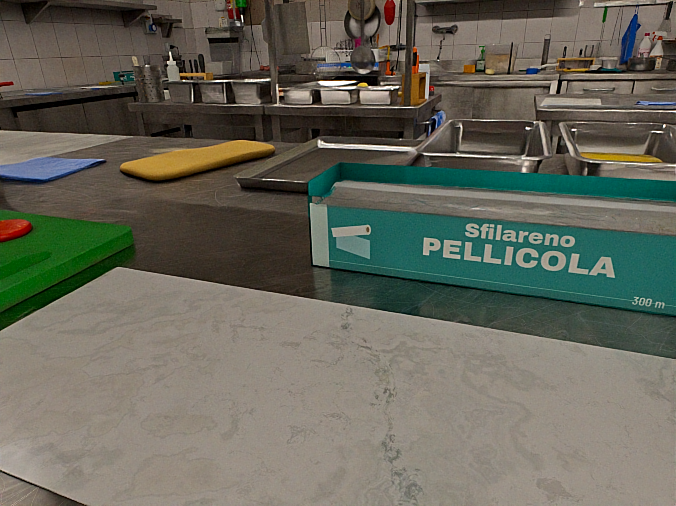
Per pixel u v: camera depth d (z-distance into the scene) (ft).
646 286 1.142
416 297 1.274
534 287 1.244
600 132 2.591
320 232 1.416
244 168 2.742
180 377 0.980
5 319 1.230
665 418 0.835
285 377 0.970
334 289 1.330
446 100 12.558
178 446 0.808
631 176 1.774
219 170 2.714
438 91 12.540
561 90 11.537
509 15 13.155
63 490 0.733
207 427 0.847
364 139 3.195
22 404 0.918
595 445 0.784
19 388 0.963
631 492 0.700
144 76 7.803
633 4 12.020
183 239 1.723
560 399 0.887
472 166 1.970
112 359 1.046
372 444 0.800
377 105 6.377
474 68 13.171
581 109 5.404
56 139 3.916
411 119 6.194
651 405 0.865
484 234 1.236
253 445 0.805
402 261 1.355
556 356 1.009
